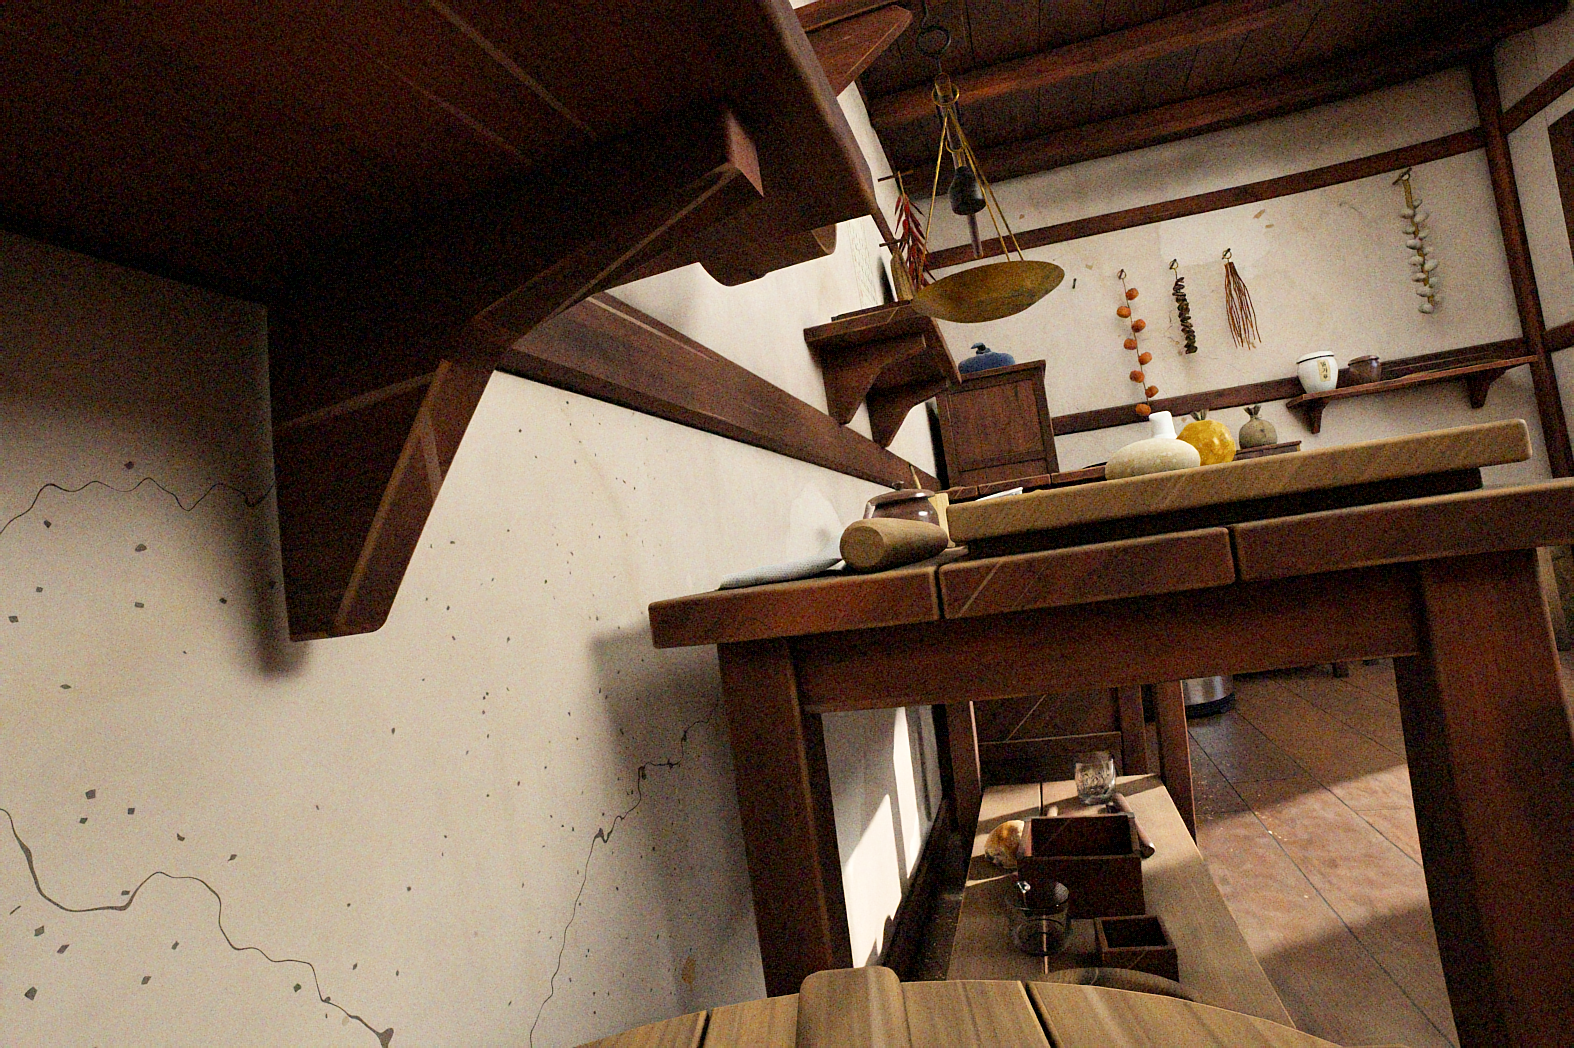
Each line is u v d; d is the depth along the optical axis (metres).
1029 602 0.411
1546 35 2.519
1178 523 0.428
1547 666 0.349
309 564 0.272
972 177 0.956
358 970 0.293
